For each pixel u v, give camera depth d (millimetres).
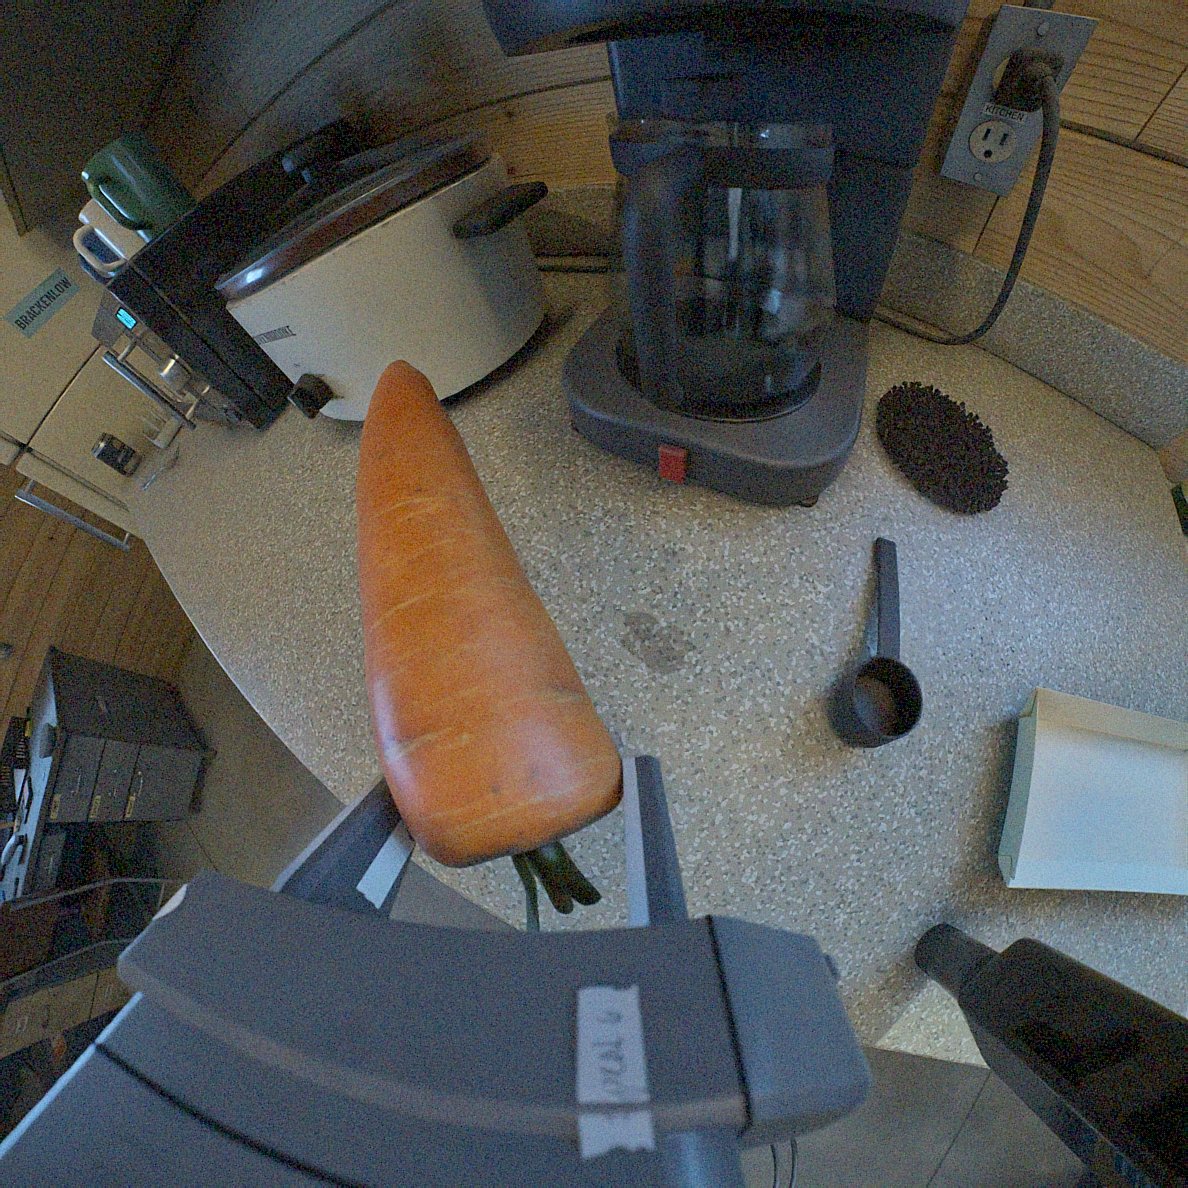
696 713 208
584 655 230
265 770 1216
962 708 173
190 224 184
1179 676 120
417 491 116
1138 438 185
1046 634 169
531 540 261
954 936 113
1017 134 88
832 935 147
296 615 281
